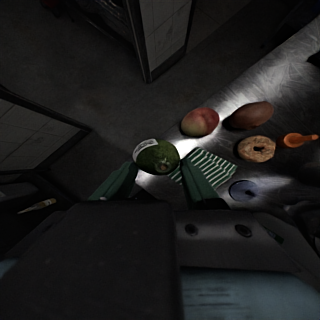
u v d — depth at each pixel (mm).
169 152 105
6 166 896
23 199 971
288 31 1037
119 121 1170
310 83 248
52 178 1249
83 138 1201
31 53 1168
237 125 225
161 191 281
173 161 98
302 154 259
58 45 1149
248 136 262
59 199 1047
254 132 261
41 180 1043
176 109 1133
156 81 1125
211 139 267
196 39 1080
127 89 1144
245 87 255
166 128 1151
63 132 967
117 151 1192
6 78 1199
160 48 861
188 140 270
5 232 965
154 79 1116
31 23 1147
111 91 1153
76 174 1232
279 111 255
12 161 892
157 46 830
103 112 1172
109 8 742
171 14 702
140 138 1171
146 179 281
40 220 1071
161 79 1121
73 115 1190
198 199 57
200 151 252
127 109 1157
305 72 247
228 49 1072
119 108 1161
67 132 996
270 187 268
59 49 1151
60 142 1048
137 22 624
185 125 215
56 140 995
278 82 251
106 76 1146
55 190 1044
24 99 633
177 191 279
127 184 99
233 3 1044
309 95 250
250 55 1066
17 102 592
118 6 694
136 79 1133
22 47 1168
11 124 664
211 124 196
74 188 1244
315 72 246
